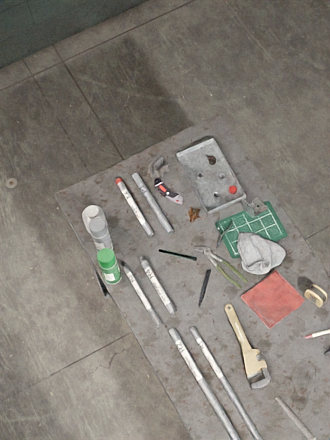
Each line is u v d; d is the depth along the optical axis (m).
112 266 3.532
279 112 5.029
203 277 3.674
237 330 3.554
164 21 5.299
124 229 3.768
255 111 5.034
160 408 4.358
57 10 5.044
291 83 5.106
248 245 3.689
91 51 5.221
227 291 3.647
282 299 3.623
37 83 5.137
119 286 3.664
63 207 3.815
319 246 4.692
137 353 4.473
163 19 5.305
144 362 4.453
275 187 4.837
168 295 3.644
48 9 5.002
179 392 3.480
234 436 3.380
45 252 4.706
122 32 5.272
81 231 3.768
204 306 3.622
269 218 3.774
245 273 3.678
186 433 4.306
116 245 3.739
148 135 4.984
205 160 3.892
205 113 5.035
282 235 3.741
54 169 4.907
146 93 5.096
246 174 3.864
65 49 5.230
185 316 3.606
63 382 4.419
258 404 3.455
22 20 4.968
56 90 5.115
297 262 3.693
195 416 3.441
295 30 5.255
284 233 3.745
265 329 3.578
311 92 5.079
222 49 5.209
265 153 4.924
